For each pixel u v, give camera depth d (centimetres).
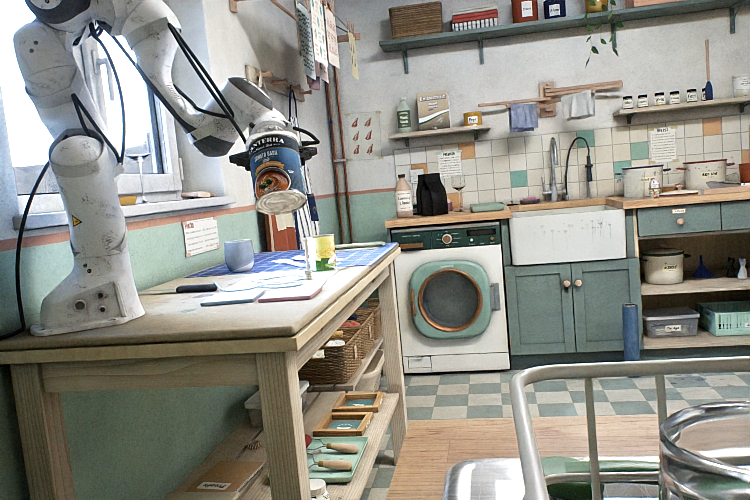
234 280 182.8
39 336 126.7
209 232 227.6
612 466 36.8
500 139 398.7
